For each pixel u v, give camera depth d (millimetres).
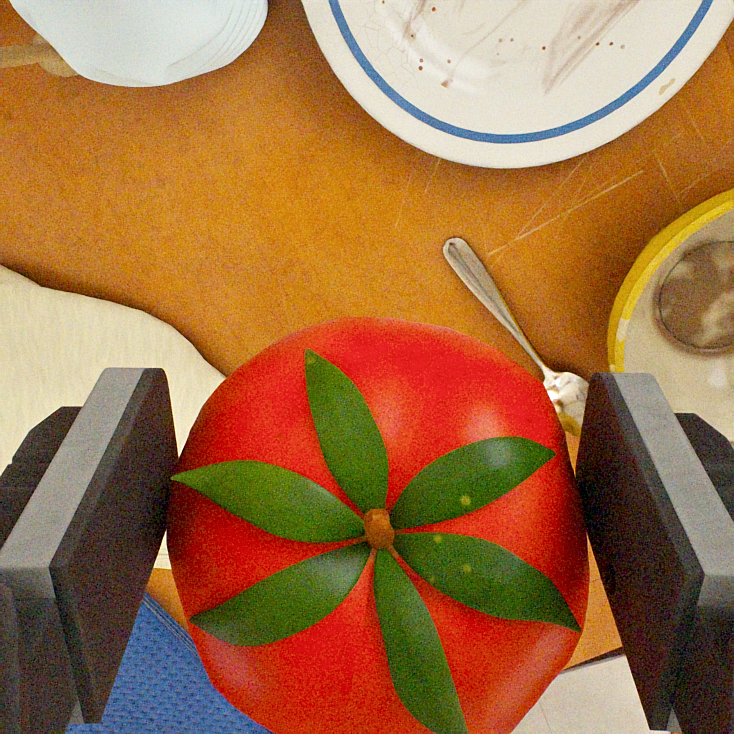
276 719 100
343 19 366
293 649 96
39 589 80
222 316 433
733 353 430
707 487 88
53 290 414
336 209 413
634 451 93
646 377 106
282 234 418
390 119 380
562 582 99
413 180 409
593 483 110
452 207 414
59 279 425
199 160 404
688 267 416
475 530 97
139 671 500
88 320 416
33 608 79
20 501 92
